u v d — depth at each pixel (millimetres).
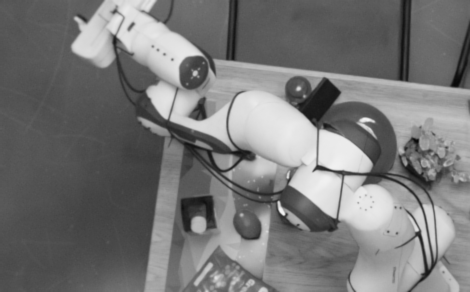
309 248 3087
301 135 2445
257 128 2470
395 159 3114
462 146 3118
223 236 3091
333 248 3087
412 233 2600
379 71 3435
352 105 3115
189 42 2609
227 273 3038
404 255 2607
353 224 2493
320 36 3448
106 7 2613
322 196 2450
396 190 3105
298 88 3017
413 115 3128
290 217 2472
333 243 3089
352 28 3451
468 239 3089
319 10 3457
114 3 2619
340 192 2456
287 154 2446
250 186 3106
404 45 3465
